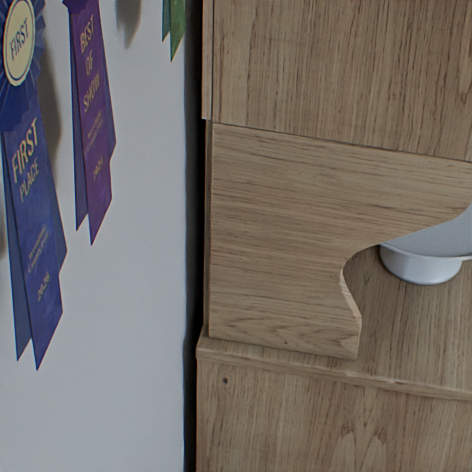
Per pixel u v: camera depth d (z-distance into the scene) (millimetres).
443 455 1536
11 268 609
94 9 687
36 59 592
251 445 1573
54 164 790
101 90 729
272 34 1139
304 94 1183
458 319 1518
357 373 1434
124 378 1135
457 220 1501
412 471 1568
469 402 1443
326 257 1333
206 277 1407
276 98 1191
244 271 1364
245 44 1151
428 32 1116
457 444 1517
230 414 1534
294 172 1253
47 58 739
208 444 1584
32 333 661
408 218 1277
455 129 1189
